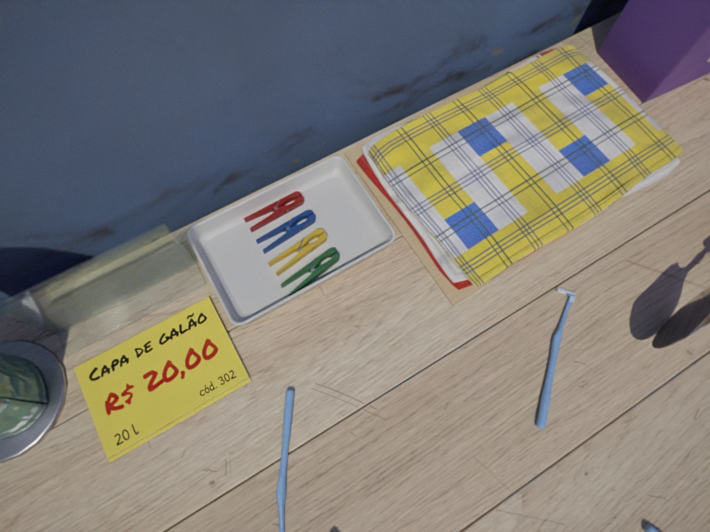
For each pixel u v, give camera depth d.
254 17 0.392
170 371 0.468
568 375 0.474
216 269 0.509
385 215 0.542
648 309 0.502
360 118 0.598
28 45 0.316
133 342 0.478
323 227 0.531
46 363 0.468
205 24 0.373
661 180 0.563
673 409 0.463
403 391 0.467
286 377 0.471
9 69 0.323
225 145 0.504
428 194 0.527
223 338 0.481
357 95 0.555
